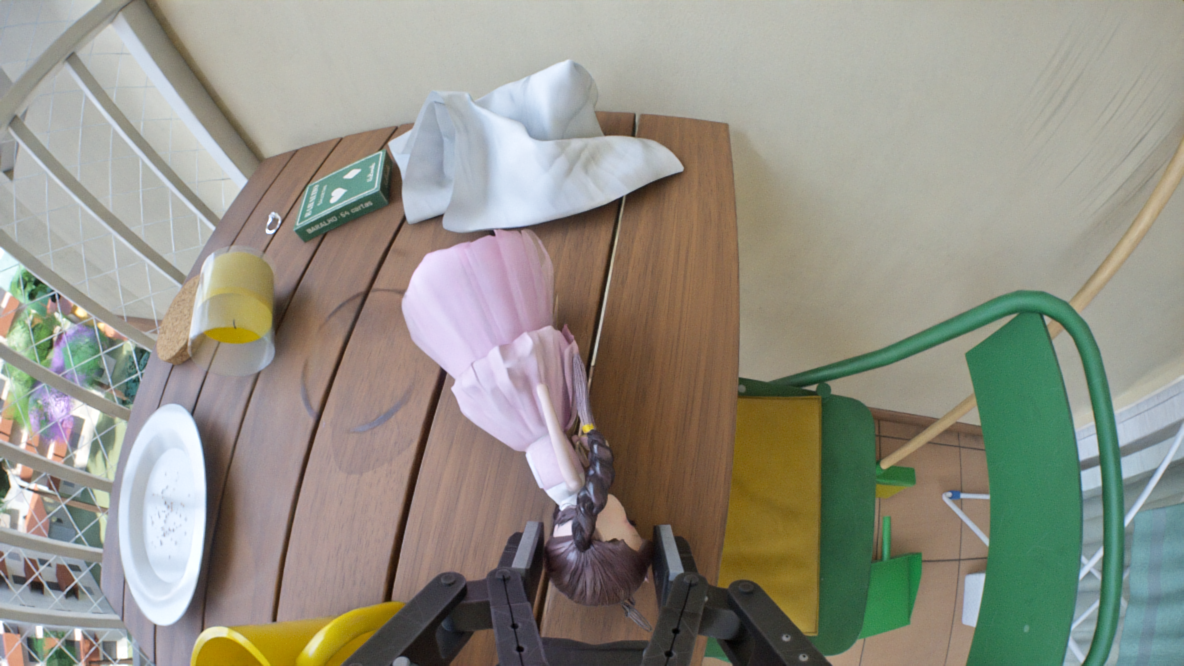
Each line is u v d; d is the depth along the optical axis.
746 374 0.832
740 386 0.501
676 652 0.086
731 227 0.247
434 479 0.205
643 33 0.251
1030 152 0.180
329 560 0.192
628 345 0.222
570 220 0.261
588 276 0.242
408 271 0.260
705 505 0.187
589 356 0.228
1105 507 0.105
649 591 0.175
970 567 0.697
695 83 0.288
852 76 0.226
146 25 0.136
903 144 0.263
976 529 0.605
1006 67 0.130
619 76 0.297
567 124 0.243
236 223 0.332
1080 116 0.104
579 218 0.261
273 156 0.380
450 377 0.226
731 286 0.230
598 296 0.236
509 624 0.097
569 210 0.243
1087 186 0.152
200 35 0.198
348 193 0.279
